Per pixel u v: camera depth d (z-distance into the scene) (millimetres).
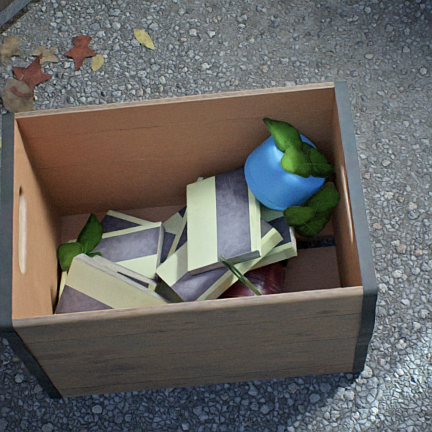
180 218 1667
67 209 1719
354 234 1356
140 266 1592
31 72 1883
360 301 1338
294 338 1447
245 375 1582
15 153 1438
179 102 1453
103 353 1446
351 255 1424
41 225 1571
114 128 1502
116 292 1548
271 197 1510
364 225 1353
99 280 1551
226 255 1485
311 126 1537
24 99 1857
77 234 1724
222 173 1584
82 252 1653
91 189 1663
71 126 1489
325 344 1480
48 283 1583
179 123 1502
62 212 1727
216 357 1496
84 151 1554
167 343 1428
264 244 1493
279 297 1321
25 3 1945
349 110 1427
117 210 1735
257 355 1502
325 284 1658
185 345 1440
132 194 1688
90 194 1678
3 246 1374
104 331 1368
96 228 1667
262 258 1526
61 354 1437
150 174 1632
